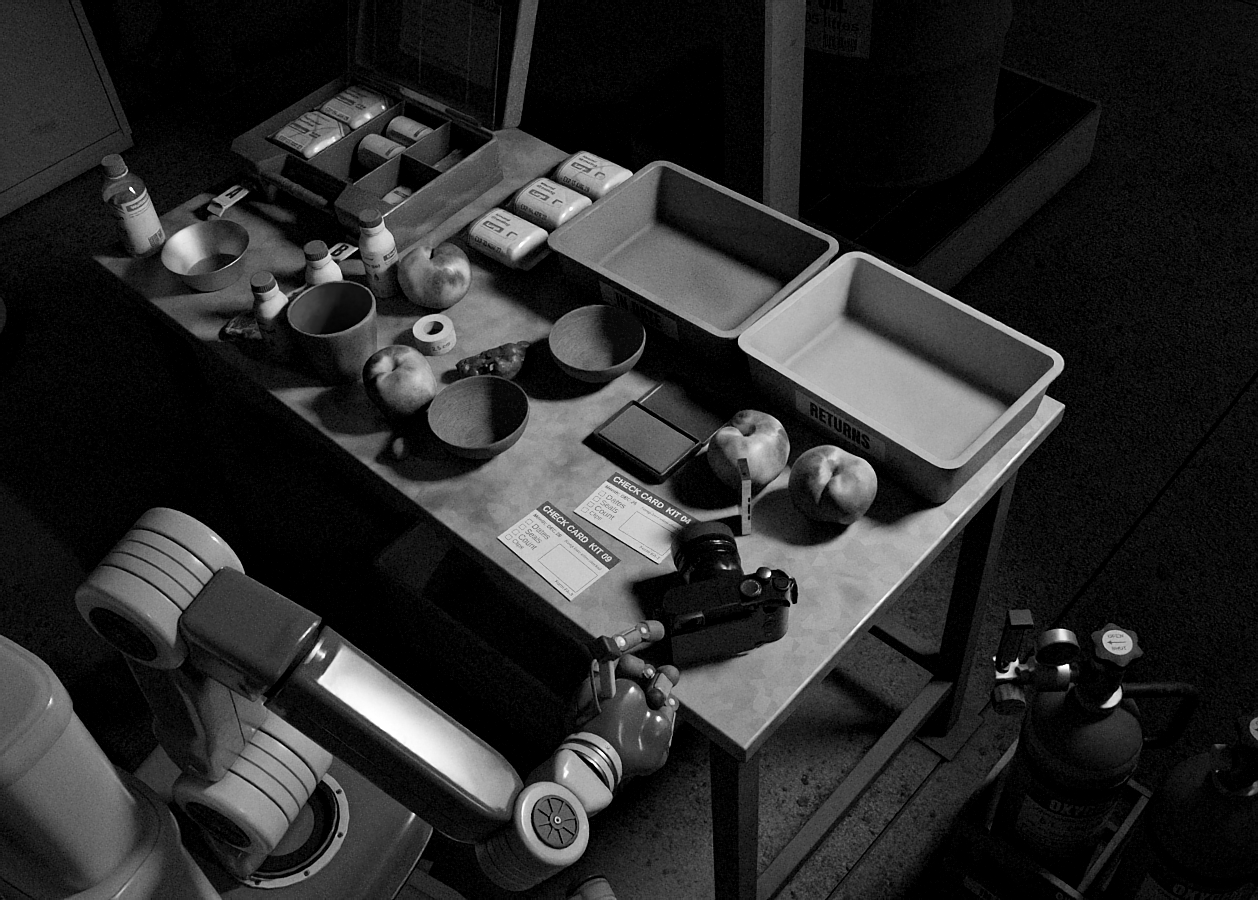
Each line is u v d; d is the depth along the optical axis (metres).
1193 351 2.639
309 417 1.591
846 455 1.403
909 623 2.221
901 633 2.006
